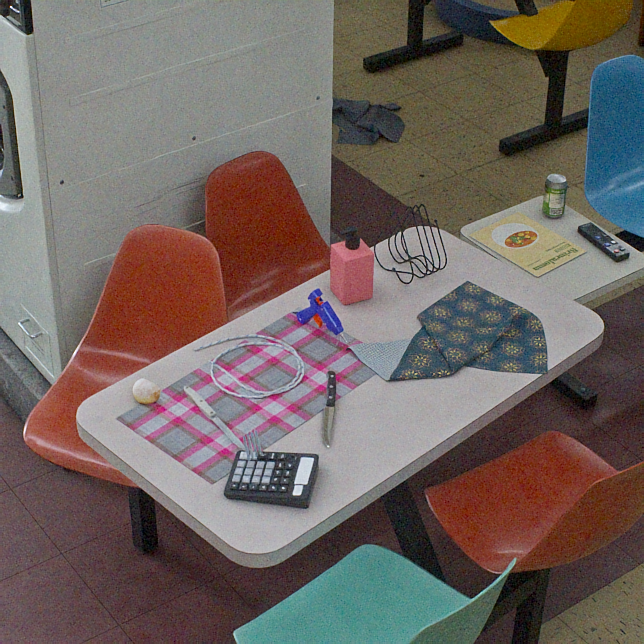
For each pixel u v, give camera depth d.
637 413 4.244
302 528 2.786
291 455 2.908
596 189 4.350
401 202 5.201
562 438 3.429
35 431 3.432
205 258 3.489
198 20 3.596
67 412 3.512
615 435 4.162
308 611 2.989
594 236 4.140
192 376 3.165
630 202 4.376
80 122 3.533
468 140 5.585
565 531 2.946
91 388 3.601
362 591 3.040
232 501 2.846
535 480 3.335
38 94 3.419
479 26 6.310
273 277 3.949
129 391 3.123
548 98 5.518
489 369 3.195
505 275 3.500
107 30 3.444
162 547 3.778
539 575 3.318
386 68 6.091
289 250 3.966
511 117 5.747
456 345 3.238
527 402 4.284
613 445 4.126
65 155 3.555
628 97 4.388
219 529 2.781
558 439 3.427
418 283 3.468
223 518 2.806
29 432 3.428
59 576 3.684
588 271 4.033
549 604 3.621
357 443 2.992
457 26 6.399
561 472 3.354
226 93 3.766
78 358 3.650
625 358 4.462
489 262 3.546
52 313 3.791
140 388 3.070
